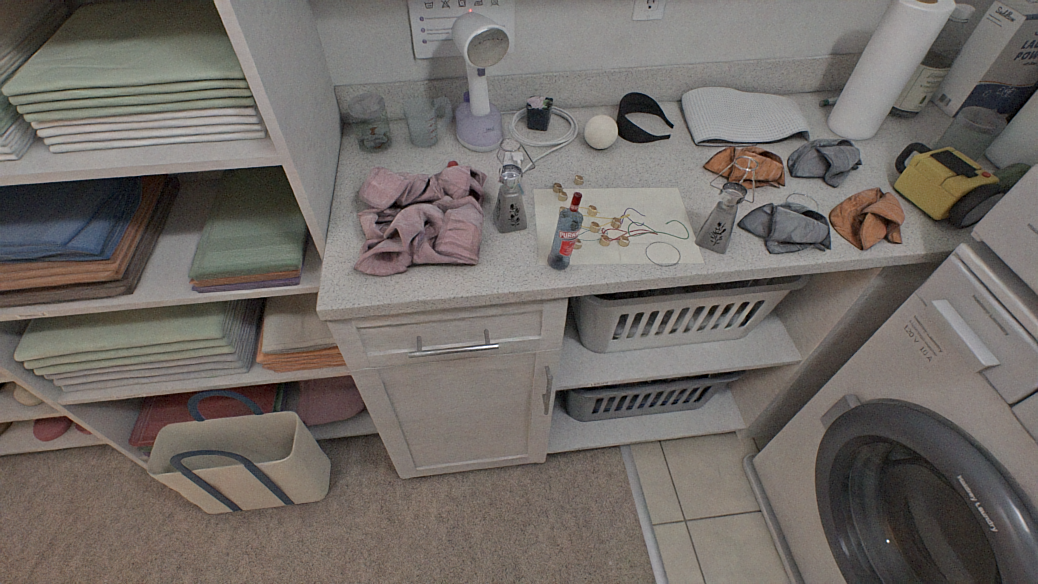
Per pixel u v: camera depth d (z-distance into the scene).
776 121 1.164
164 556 1.441
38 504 1.532
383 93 1.158
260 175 1.190
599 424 1.605
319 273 1.079
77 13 0.880
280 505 1.512
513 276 0.900
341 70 1.123
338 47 1.085
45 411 1.426
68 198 1.043
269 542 1.463
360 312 0.873
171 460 1.189
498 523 1.495
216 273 1.004
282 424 1.412
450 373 1.088
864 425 1.038
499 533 1.477
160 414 1.523
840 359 1.304
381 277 0.899
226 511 1.500
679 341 1.292
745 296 1.144
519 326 0.999
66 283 0.982
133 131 0.806
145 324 1.169
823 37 1.198
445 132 1.181
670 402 1.549
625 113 1.221
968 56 1.159
